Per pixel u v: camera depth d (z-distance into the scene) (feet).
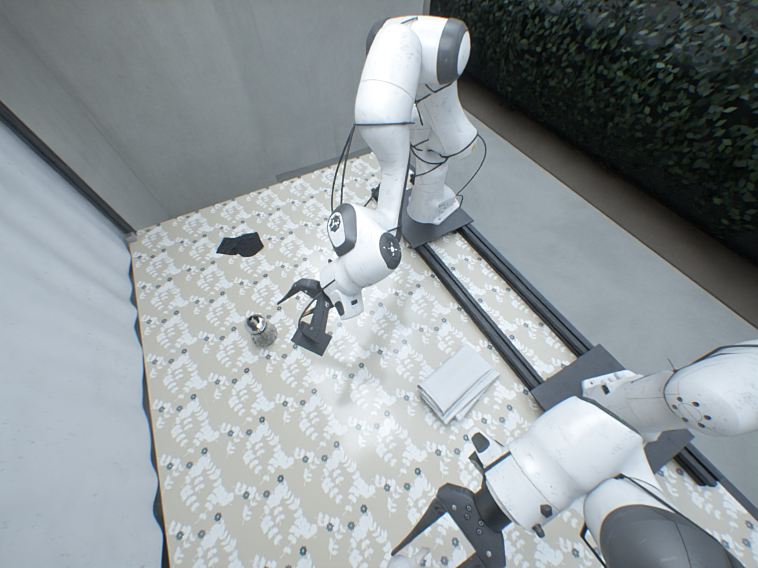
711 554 0.777
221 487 2.377
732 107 5.475
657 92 6.297
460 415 2.553
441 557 2.145
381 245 1.696
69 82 4.230
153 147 5.319
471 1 9.958
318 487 2.376
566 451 1.107
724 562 0.767
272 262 3.620
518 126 9.667
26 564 1.389
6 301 1.879
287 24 5.933
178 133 5.335
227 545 2.184
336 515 2.278
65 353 2.145
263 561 2.135
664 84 6.543
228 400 2.742
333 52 6.696
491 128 9.624
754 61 5.347
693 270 6.484
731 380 1.461
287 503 2.320
